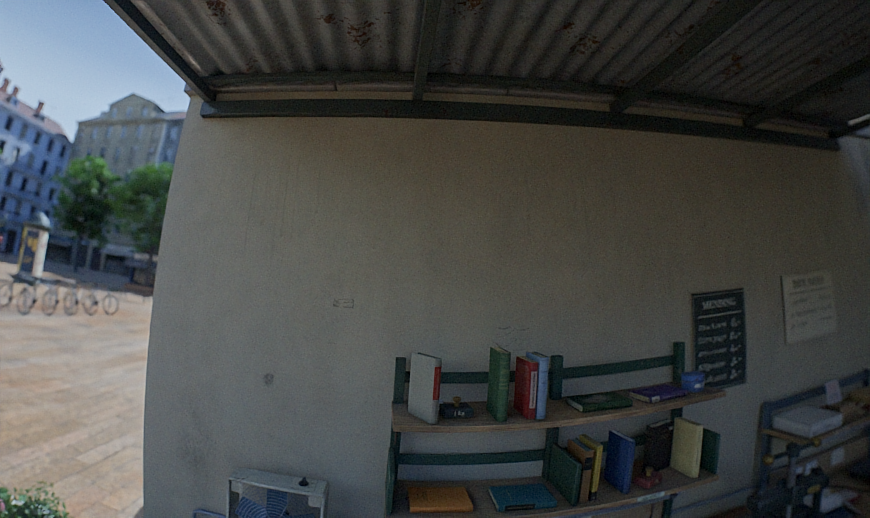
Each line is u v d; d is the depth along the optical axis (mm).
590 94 1397
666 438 851
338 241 1360
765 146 1247
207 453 1140
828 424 618
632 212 1259
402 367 1131
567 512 731
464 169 1396
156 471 1121
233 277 1355
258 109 1528
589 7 910
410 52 1265
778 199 1157
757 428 862
